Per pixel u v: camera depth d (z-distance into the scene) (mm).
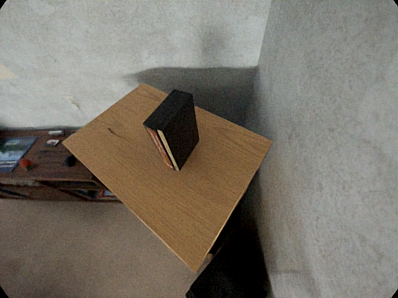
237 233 1434
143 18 691
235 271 637
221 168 483
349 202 254
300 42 401
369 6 221
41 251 1504
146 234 1498
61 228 1602
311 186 354
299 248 406
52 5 675
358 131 237
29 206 1765
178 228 402
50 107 1179
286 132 482
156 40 759
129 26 719
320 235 324
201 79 916
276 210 563
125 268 1366
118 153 550
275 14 573
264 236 705
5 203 1813
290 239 456
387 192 198
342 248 269
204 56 808
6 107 1209
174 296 1237
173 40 755
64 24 730
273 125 594
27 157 1215
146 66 870
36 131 1368
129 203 449
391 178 194
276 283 566
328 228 301
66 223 1624
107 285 1315
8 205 1796
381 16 204
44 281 1372
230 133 553
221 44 757
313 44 347
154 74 907
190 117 428
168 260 1369
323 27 316
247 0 623
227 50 777
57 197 1556
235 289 607
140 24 710
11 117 1304
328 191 300
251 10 647
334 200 285
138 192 465
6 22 734
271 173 617
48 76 962
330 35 297
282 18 512
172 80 933
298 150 411
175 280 1290
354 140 244
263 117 723
